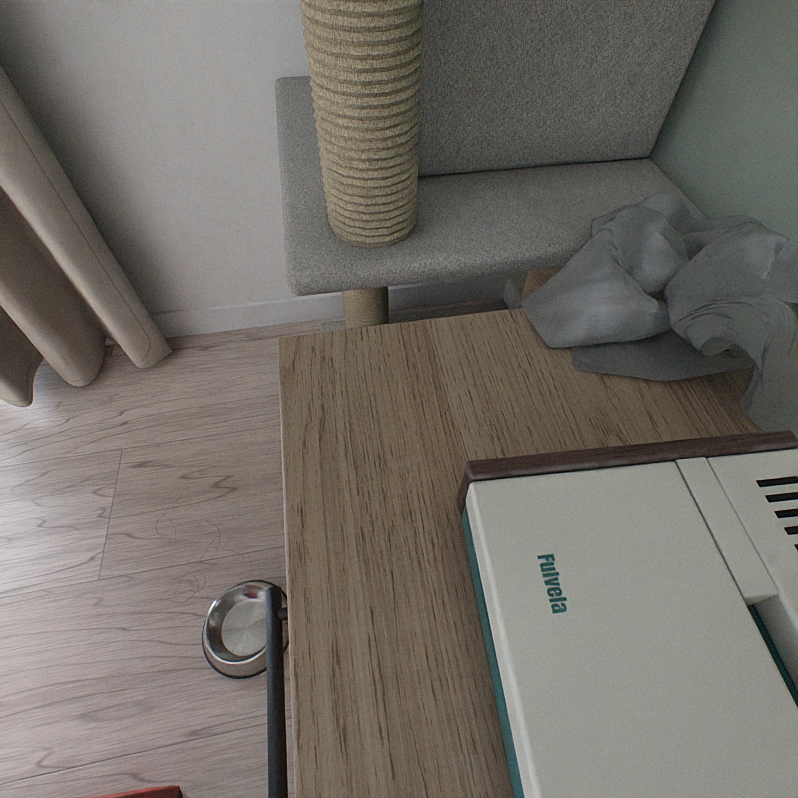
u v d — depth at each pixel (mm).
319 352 390
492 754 238
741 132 478
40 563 788
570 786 188
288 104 629
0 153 631
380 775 233
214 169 820
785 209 444
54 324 868
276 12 667
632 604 229
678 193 525
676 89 505
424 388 371
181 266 958
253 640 724
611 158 555
